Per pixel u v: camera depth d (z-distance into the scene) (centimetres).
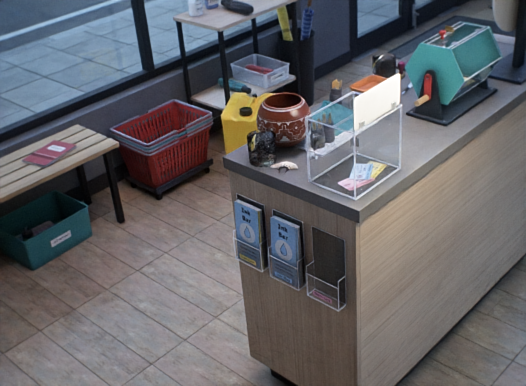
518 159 261.4
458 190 232.1
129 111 386.5
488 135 235.8
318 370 234.0
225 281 313.3
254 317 247.1
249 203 220.5
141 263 329.3
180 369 270.1
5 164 330.1
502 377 254.6
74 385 267.3
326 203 196.0
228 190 378.8
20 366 278.1
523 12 246.6
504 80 250.5
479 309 285.6
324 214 198.5
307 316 225.2
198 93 411.2
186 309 299.3
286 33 444.4
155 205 371.6
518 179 267.5
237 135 366.7
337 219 195.7
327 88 482.1
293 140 215.4
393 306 223.8
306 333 229.6
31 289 319.1
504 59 264.6
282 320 235.9
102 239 348.6
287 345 240.4
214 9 389.2
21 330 296.0
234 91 409.7
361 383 224.2
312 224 204.0
